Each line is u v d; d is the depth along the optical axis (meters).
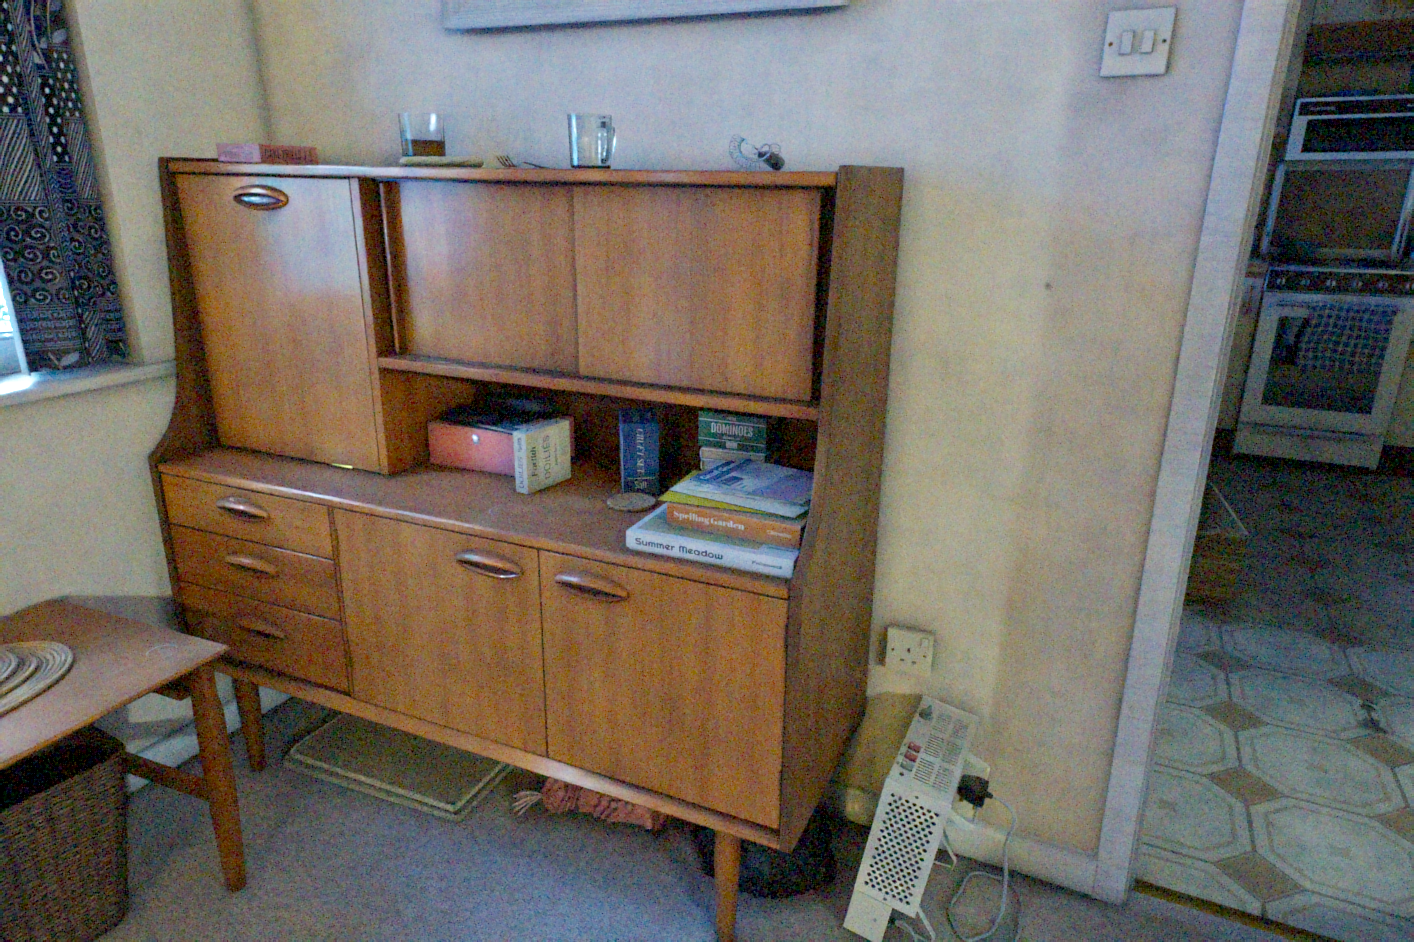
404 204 1.631
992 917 1.667
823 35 1.516
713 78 1.612
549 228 1.520
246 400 1.885
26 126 1.645
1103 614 1.580
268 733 2.183
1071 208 1.432
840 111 1.537
